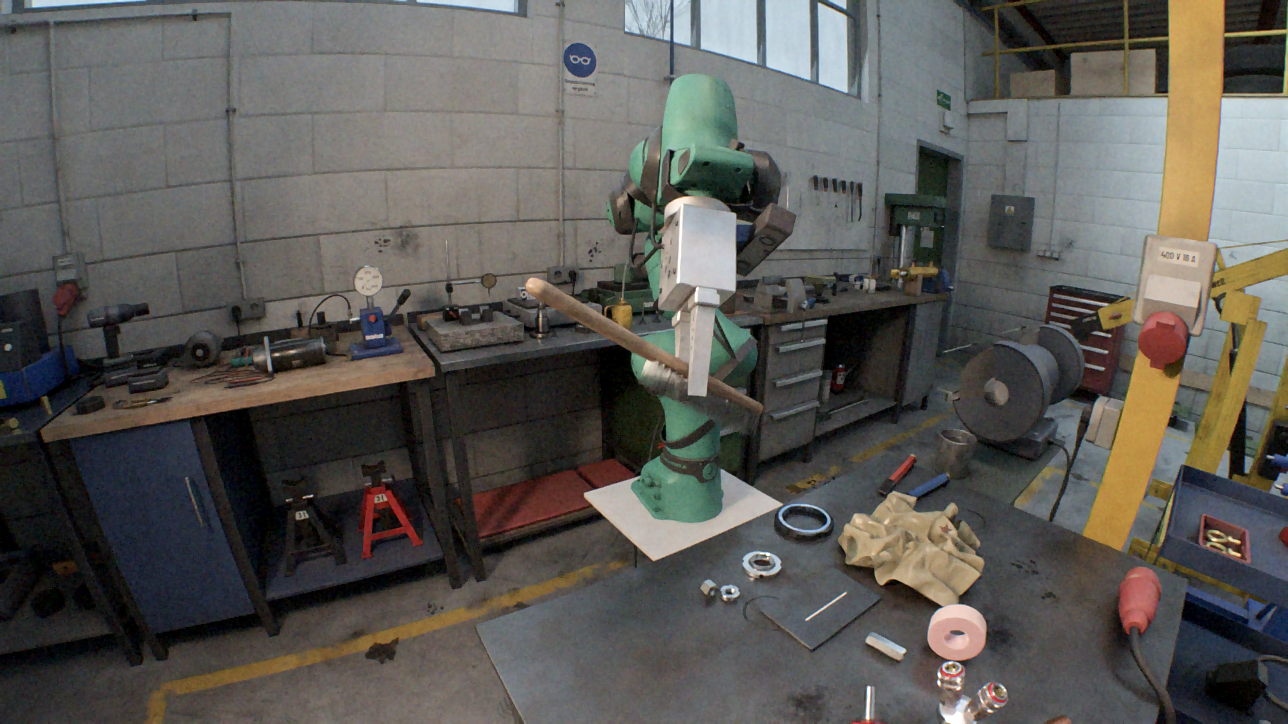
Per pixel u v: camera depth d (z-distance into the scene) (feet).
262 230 5.640
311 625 4.963
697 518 3.366
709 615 2.021
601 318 1.464
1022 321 14.367
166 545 3.843
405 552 5.699
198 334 4.746
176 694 3.621
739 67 9.066
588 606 2.077
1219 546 2.008
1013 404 3.133
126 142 4.370
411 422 7.214
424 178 6.667
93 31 3.752
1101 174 11.351
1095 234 11.877
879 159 12.005
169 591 3.905
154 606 3.823
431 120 6.492
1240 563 1.735
